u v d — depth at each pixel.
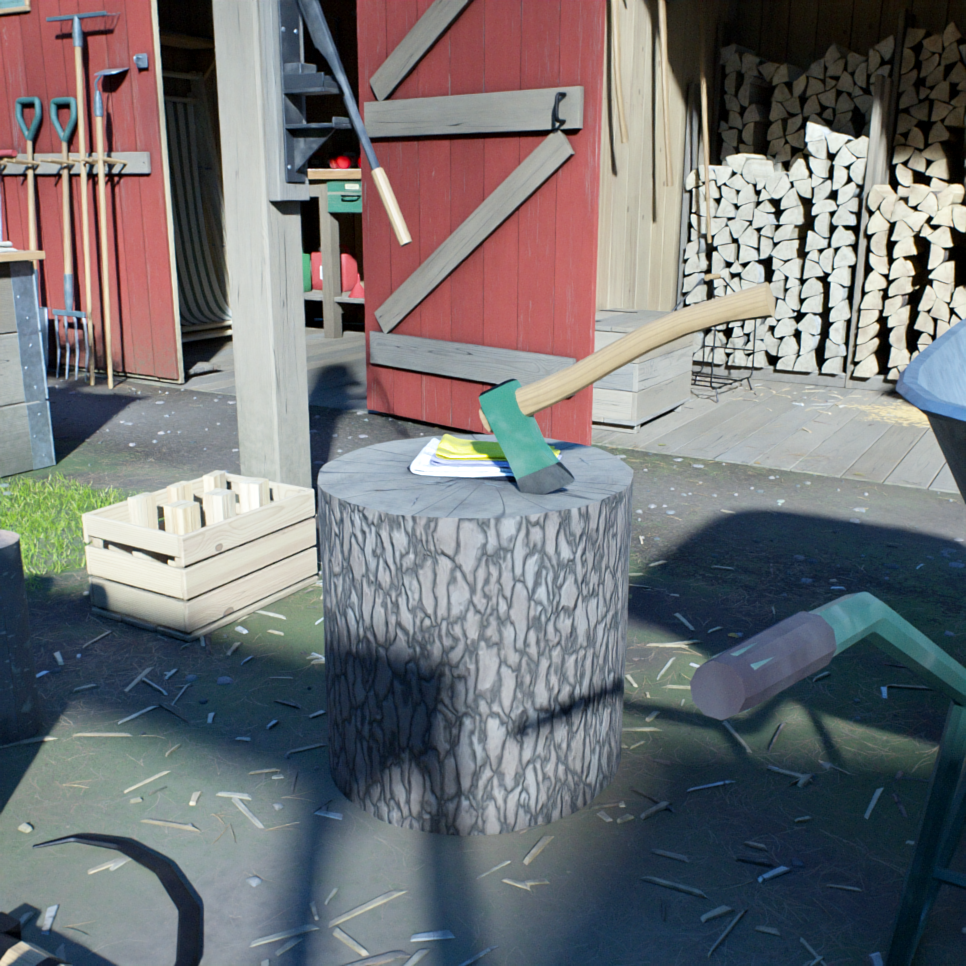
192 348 5.346
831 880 1.248
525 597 1.254
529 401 1.274
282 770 1.477
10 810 1.379
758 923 1.174
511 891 1.226
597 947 1.136
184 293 5.392
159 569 1.881
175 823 1.343
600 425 3.574
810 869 1.268
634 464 3.139
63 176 4.286
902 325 4.166
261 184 2.222
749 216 4.371
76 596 2.102
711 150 4.738
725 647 1.883
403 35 3.299
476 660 1.263
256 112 2.185
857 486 2.919
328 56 2.125
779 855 1.294
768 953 1.128
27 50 4.306
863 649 1.879
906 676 1.774
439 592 1.242
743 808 1.393
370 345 3.660
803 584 2.189
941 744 0.937
